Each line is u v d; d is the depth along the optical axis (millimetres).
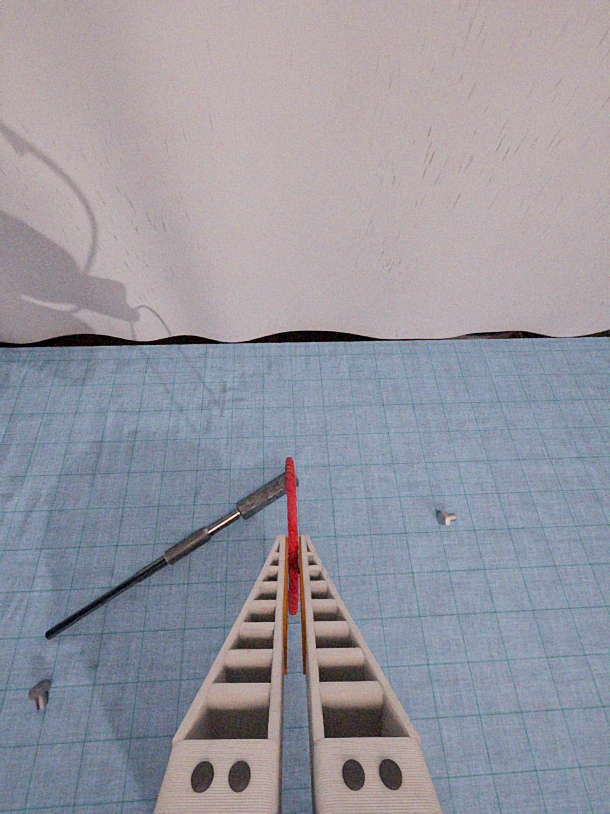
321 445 450
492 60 225
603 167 299
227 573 381
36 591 369
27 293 430
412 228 346
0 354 496
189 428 455
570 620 371
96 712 327
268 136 273
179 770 62
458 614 371
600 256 400
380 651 354
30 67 226
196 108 242
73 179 293
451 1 203
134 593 371
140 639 353
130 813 298
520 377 504
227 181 294
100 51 215
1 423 450
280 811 69
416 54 226
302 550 139
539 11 204
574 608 376
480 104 247
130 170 287
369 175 303
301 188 318
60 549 387
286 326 516
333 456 444
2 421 451
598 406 487
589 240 378
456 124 260
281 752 77
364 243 371
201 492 419
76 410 461
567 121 260
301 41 224
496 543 403
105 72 225
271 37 221
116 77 226
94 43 212
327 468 436
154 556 387
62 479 421
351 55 230
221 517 407
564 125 263
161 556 376
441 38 218
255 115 258
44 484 418
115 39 208
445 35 217
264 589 116
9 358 493
